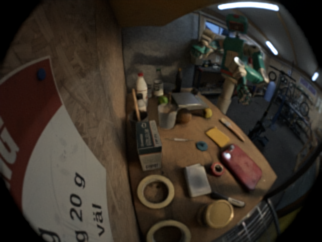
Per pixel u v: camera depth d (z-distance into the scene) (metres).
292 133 1.456
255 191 0.203
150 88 0.679
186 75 0.952
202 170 0.298
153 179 0.274
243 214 0.153
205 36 0.342
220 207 0.159
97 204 0.067
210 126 0.494
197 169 0.303
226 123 0.492
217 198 0.217
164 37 0.682
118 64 0.446
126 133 0.451
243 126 1.827
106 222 0.062
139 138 0.261
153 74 0.869
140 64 0.784
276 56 2.336
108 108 0.220
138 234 0.141
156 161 0.288
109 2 0.129
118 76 0.431
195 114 0.575
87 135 0.103
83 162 0.073
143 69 0.818
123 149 0.327
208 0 0.119
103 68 0.192
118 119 0.331
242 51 0.419
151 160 0.279
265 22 0.704
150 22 0.402
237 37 0.411
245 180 0.239
